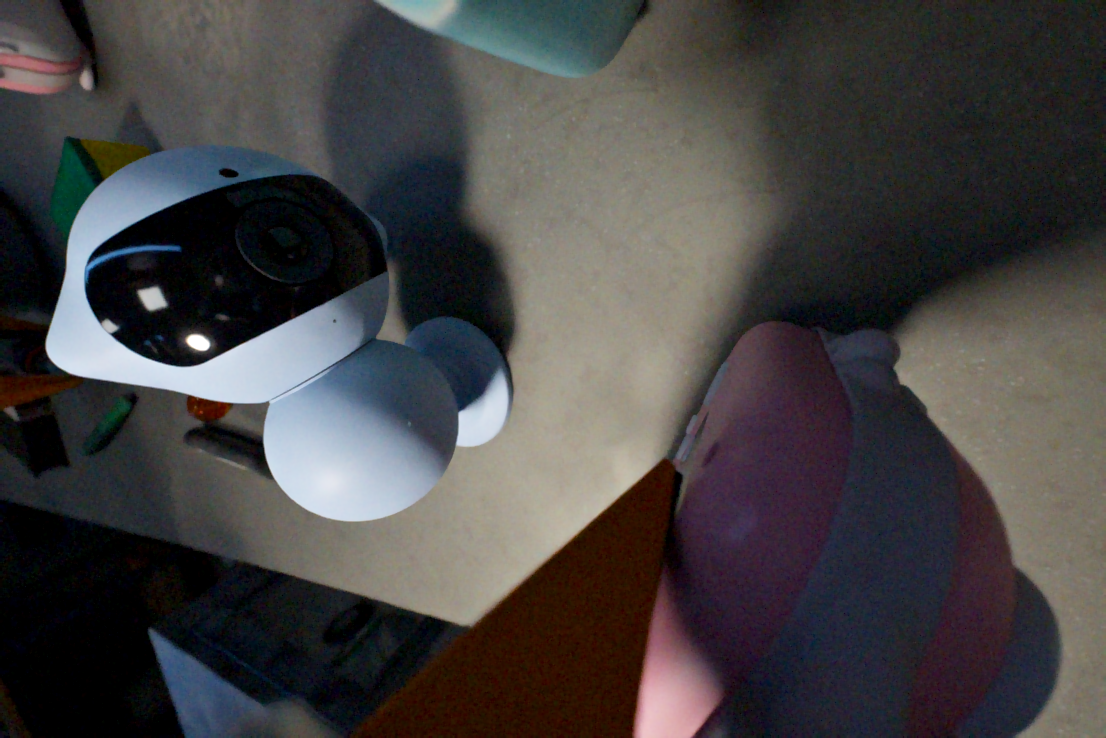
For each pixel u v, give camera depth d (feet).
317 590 7.029
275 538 0.997
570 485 0.559
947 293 0.338
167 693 7.999
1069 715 0.377
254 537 1.046
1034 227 0.309
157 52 0.710
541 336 0.519
